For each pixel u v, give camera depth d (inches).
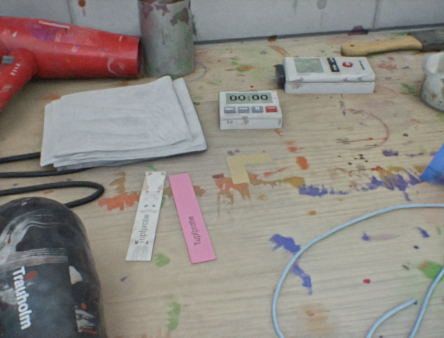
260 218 18.67
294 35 32.81
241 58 30.34
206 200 19.55
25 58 25.44
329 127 23.82
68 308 11.98
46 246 13.03
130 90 25.61
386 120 24.29
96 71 27.05
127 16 30.17
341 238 17.78
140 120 23.18
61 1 29.03
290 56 30.50
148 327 14.84
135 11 30.07
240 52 31.06
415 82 27.52
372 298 15.62
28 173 20.72
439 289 15.88
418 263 16.78
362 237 17.80
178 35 26.80
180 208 19.08
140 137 21.98
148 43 27.17
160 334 14.64
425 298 15.46
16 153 22.32
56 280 12.37
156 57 27.46
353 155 21.92
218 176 20.79
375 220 18.52
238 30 31.85
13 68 24.59
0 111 23.23
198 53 31.01
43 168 21.38
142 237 17.83
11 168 21.40
